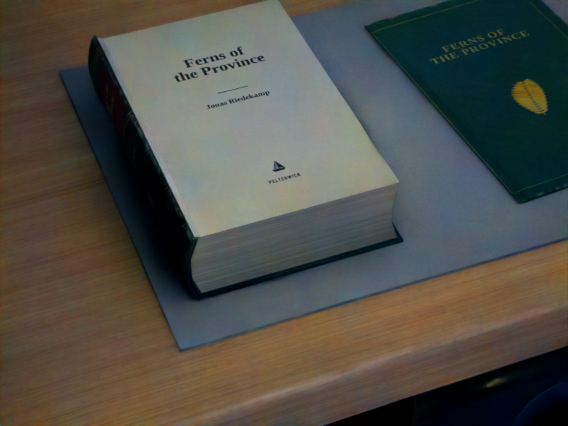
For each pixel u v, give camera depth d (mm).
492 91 1043
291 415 862
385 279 908
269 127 943
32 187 985
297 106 959
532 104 1031
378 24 1108
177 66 995
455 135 1011
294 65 993
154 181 915
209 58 1001
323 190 896
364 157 919
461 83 1051
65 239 946
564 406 1651
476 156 994
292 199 891
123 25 1124
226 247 881
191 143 933
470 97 1039
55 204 972
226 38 1018
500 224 943
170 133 941
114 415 836
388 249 928
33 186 986
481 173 981
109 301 904
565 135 1005
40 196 978
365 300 899
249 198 892
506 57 1073
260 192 896
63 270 925
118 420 833
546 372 1814
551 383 2015
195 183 904
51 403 844
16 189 984
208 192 897
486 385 1791
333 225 904
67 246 941
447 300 898
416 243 932
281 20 1032
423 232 939
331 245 915
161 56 1004
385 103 1040
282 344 873
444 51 1081
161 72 990
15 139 1024
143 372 859
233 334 877
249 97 967
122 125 968
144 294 907
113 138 1018
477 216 949
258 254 896
